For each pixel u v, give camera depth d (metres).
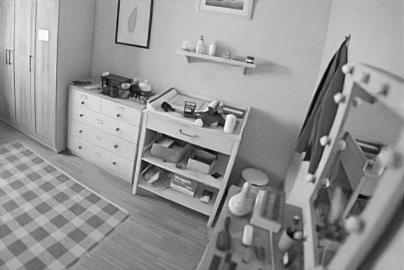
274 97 2.001
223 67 2.238
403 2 0.571
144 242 1.767
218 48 2.237
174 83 2.554
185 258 1.612
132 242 1.764
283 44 1.892
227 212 1.165
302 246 0.895
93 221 1.955
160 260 1.600
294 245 0.846
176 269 1.519
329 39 1.555
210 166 1.952
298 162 1.679
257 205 1.124
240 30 2.092
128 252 1.668
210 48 2.187
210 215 1.897
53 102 2.762
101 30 2.969
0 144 2.968
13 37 3.008
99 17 2.954
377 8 0.775
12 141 3.074
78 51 2.876
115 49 2.901
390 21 0.656
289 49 1.868
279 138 2.014
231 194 1.305
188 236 1.824
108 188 2.401
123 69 2.884
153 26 2.583
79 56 2.909
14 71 3.121
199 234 1.841
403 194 0.409
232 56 2.173
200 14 2.280
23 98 3.101
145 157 2.221
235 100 2.216
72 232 1.817
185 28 2.391
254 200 1.244
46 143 2.974
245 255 0.893
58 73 2.687
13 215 1.908
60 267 1.492
